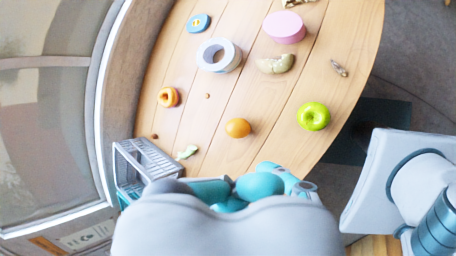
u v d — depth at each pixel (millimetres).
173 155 684
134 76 674
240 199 108
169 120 650
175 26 543
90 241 851
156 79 649
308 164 408
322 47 325
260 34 395
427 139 165
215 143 553
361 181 283
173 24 547
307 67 359
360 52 278
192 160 629
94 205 866
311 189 119
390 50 654
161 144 712
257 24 390
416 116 658
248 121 475
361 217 251
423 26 369
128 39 530
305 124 324
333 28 292
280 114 429
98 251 970
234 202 107
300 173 424
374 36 241
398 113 560
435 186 97
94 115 643
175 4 521
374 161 242
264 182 85
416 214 111
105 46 500
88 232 814
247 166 508
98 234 925
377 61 741
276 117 431
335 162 791
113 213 1011
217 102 516
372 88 815
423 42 446
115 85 622
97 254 966
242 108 477
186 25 492
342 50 301
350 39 280
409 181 157
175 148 666
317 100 367
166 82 619
